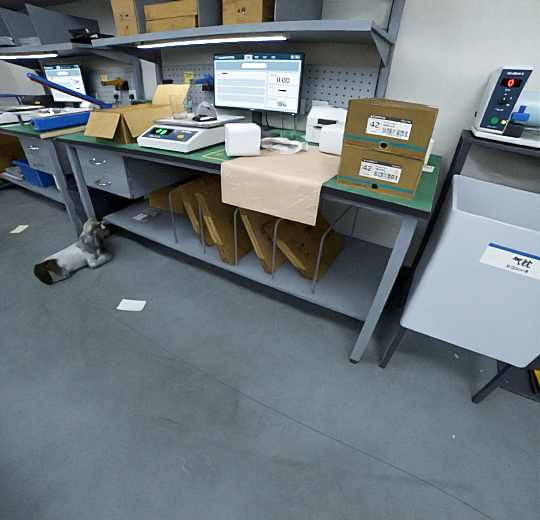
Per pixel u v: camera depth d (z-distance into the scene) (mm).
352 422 978
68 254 1572
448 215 776
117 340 1239
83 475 776
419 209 716
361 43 1155
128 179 1359
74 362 1116
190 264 1757
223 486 783
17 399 954
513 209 973
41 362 1097
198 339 1282
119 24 1303
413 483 800
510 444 898
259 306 1483
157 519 703
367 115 687
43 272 1457
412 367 1185
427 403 1037
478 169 1241
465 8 970
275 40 1256
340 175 811
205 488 775
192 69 1644
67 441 852
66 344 1190
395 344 1077
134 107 1390
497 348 856
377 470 833
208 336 1301
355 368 1182
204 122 1070
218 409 1005
